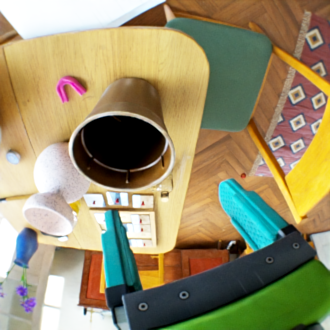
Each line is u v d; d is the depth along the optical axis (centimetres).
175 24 56.7
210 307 7.9
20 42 32.4
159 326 7.5
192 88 42.4
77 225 81.1
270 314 6.9
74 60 37.0
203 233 242.1
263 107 127.9
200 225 228.7
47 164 43.0
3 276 179.7
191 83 41.6
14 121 46.1
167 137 31.3
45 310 208.8
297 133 140.6
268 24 89.6
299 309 6.7
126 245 12.9
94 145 40.2
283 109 127.6
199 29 57.4
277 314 6.8
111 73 39.7
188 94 43.4
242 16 88.3
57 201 39.3
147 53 37.0
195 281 9.1
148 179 39.6
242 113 79.1
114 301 9.3
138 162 42.5
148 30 33.7
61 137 50.6
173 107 45.7
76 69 38.5
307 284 7.6
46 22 35.4
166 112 46.5
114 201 67.7
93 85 41.3
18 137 49.8
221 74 67.8
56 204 38.7
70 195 45.8
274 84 115.7
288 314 6.7
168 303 8.3
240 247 275.9
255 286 8.3
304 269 8.3
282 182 64.8
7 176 60.8
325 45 91.2
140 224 76.8
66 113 45.8
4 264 189.3
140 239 85.8
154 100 37.4
